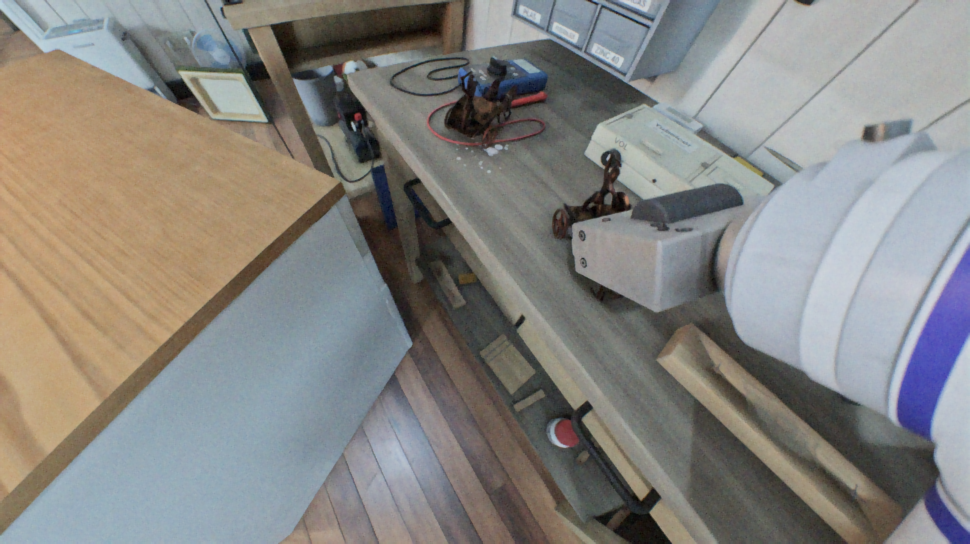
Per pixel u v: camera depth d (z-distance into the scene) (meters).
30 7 1.089
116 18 1.276
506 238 0.283
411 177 0.473
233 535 0.407
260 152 0.317
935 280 0.060
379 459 0.783
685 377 0.209
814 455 0.176
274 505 0.504
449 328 1.016
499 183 0.326
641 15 0.339
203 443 0.274
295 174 0.301
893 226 0.067
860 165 0.083
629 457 0.260
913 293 0.062
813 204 0.088
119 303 0.208
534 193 0.322
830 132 0.326
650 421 0.201
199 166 0.298
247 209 0.270
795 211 0.092
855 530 0.155
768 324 0.099
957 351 0.055
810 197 0.090
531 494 0.766
